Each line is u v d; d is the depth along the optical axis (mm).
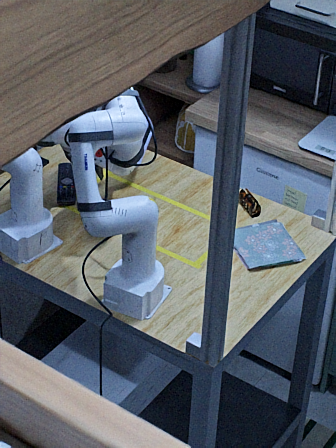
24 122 478
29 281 2452
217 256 2023
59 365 2890
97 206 2154
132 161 2363
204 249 2529
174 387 3017
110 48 516
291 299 3194
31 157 2345
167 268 2460
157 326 2284
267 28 3028
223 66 1771
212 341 2144
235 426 2899
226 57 1758
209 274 2049
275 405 2974
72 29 483
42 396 400
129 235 2240
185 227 2603
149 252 2256
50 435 403
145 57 548
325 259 2621
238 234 2558
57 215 2623
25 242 2425
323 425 3227
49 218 2483
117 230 2184
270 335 3331
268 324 3312
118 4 508
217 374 2245
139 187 2746
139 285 2284
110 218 2167
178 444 382
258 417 2932
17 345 3138
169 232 2582
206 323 2127
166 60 568
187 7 567
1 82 453
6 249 2460
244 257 2482
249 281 2432
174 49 571
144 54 546
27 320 3586
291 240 2551
